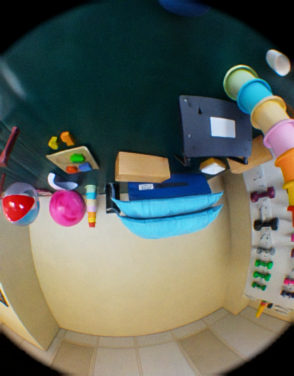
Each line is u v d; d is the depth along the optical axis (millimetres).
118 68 114
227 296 1101
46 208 1132
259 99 70
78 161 367
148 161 421
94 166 460
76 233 1142
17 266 574
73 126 233
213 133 196
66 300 855
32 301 495
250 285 459
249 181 669
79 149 322
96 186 759
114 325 850
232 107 157
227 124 180
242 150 202
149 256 1211
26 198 455
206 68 101
